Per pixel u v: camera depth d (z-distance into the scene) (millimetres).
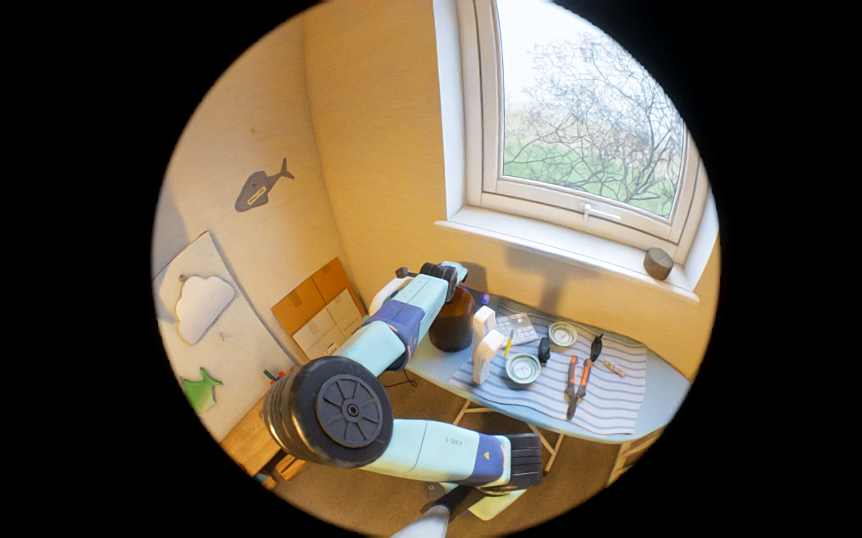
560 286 746
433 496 823
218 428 642
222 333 738
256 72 553
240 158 682
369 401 177
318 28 576
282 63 630
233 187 698
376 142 809
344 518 668
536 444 329
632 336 666
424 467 181
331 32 577
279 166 855
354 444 139
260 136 722
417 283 429
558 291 760
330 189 1108
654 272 517
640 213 602
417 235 969
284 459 906
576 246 679
